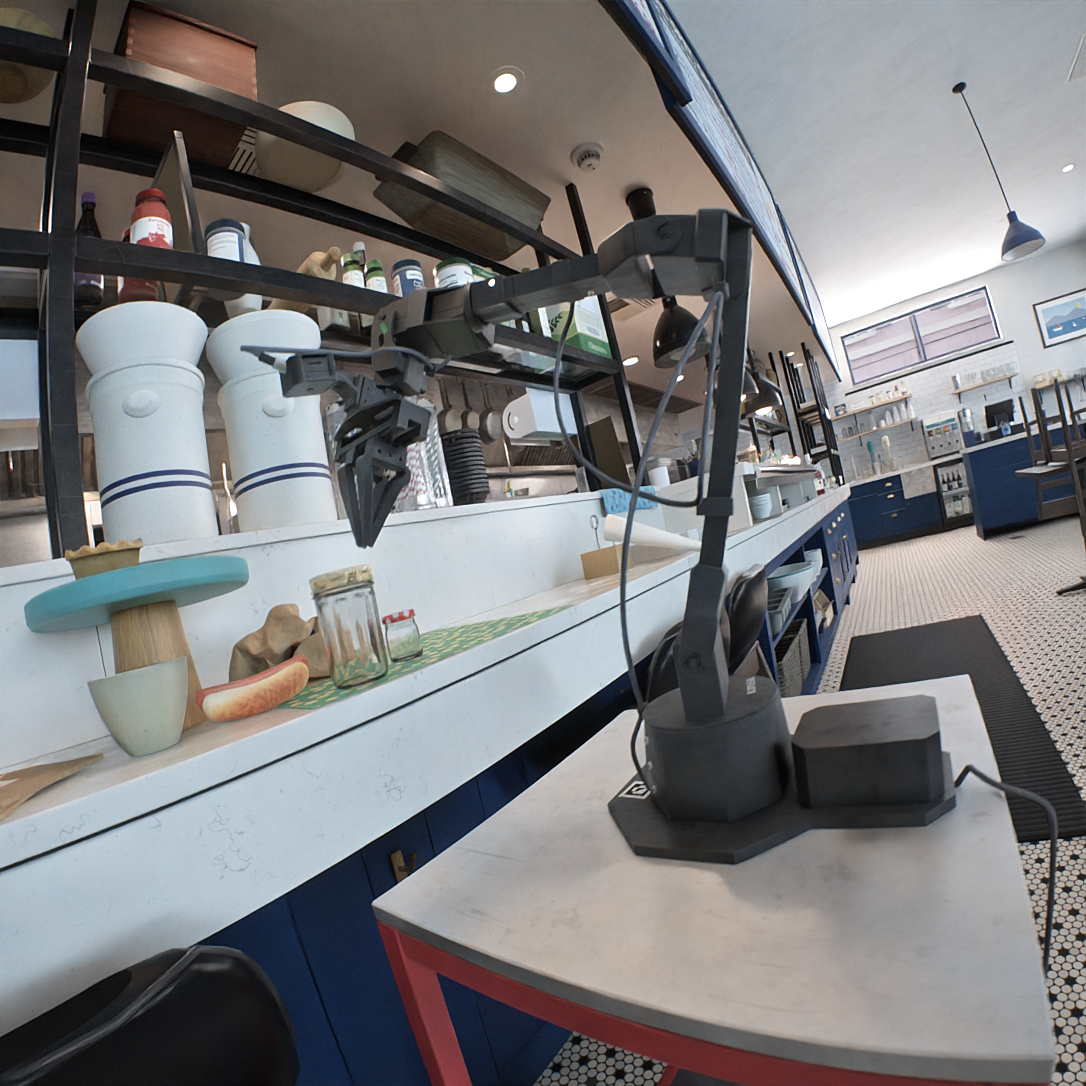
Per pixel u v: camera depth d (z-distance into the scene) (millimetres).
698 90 1773
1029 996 151
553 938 322
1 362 707
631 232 400
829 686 2699
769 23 2057
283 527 847
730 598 1316
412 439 498
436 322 510
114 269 698
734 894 312
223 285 861
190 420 764
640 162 2022
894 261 5244
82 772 383
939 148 3132
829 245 4676
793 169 3359
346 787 475
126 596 434
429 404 1238
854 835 322
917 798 311
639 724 489
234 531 3070
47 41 575
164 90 772
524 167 1920
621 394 2071
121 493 680
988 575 3582
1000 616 2664
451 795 940
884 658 2774
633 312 3608
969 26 1950
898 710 361
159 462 706
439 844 897
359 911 749
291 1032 345
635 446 2062
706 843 366
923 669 2410
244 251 943
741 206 1812
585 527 1612
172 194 845
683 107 1297
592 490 2206
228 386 874
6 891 244
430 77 1385
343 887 738
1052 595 2603
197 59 838
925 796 308
